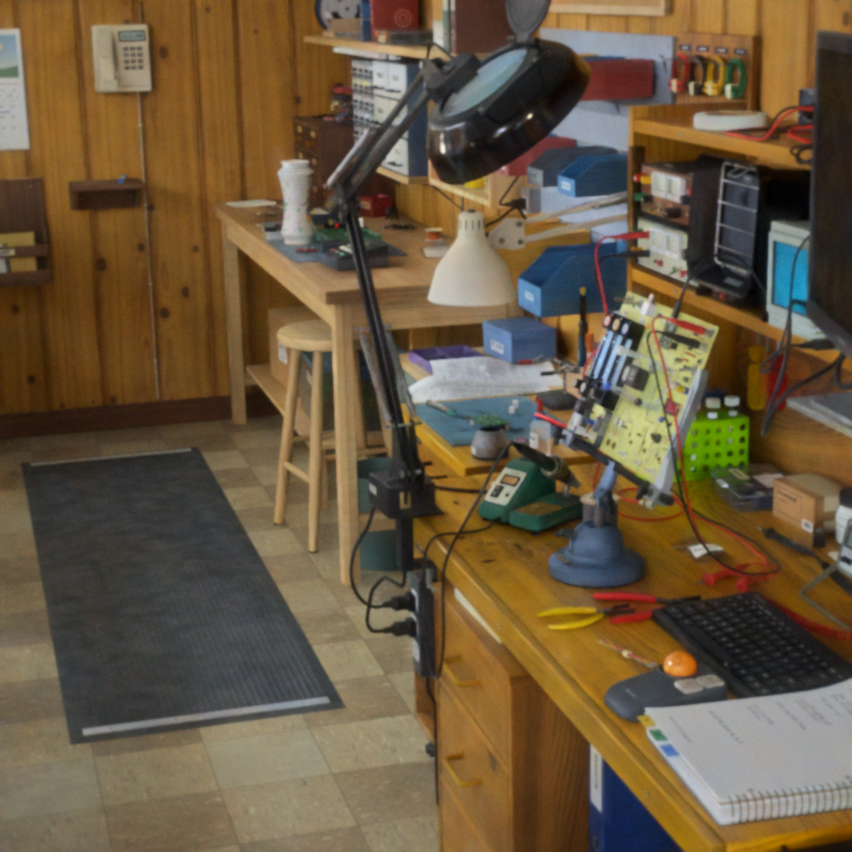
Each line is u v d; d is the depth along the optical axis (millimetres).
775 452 2739
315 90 6056
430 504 2567
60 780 3435
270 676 3915
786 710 1814
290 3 5959
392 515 2548
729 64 3112
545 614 2169
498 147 2044
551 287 3592
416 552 3386
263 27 5953
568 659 2035
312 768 3462
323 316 4499
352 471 4427
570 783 2465
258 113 6021
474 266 2818
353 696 3806
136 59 5830
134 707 3764
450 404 3339
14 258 5835
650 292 2782
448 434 3120
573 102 2051
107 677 3931
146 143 5945
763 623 2068
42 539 4929
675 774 1736
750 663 1959
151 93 5904
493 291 2822
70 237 5948
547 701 2422
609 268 3617
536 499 2560
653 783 1723
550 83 2042
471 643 2580
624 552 2307
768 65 3053
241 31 5938
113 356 6090
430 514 2586
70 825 3250
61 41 5782
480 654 2537
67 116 5847
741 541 2440
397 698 3790
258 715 3713
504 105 2038
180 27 5877
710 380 2850
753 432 2810
